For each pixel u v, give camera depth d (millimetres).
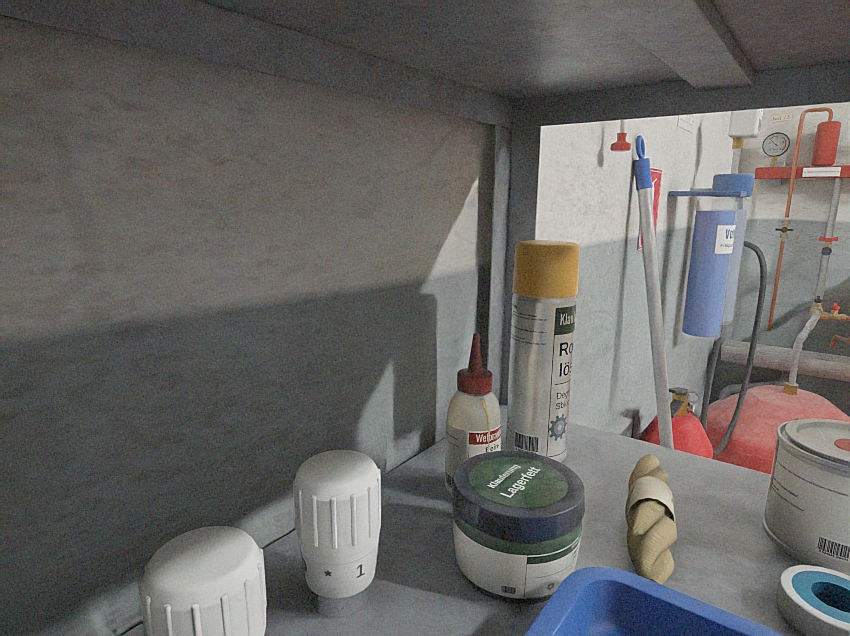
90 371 280
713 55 341
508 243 592
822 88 407
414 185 473
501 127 548
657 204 1121
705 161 1471
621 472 477
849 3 280
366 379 458
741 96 439
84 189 266
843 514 338
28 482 264
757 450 1534
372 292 449
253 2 284
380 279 455
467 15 302
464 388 412
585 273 842
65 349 269
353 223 419
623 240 980
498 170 555
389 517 407
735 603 323
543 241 479
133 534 311
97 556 296
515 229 584
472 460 366
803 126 1839
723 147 1662
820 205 1848
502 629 302
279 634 298
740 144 1294
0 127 236
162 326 308
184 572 218
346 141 401
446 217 519
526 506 312
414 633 299
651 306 978
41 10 228
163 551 231
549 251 445
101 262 277
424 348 521
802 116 1763
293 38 331
